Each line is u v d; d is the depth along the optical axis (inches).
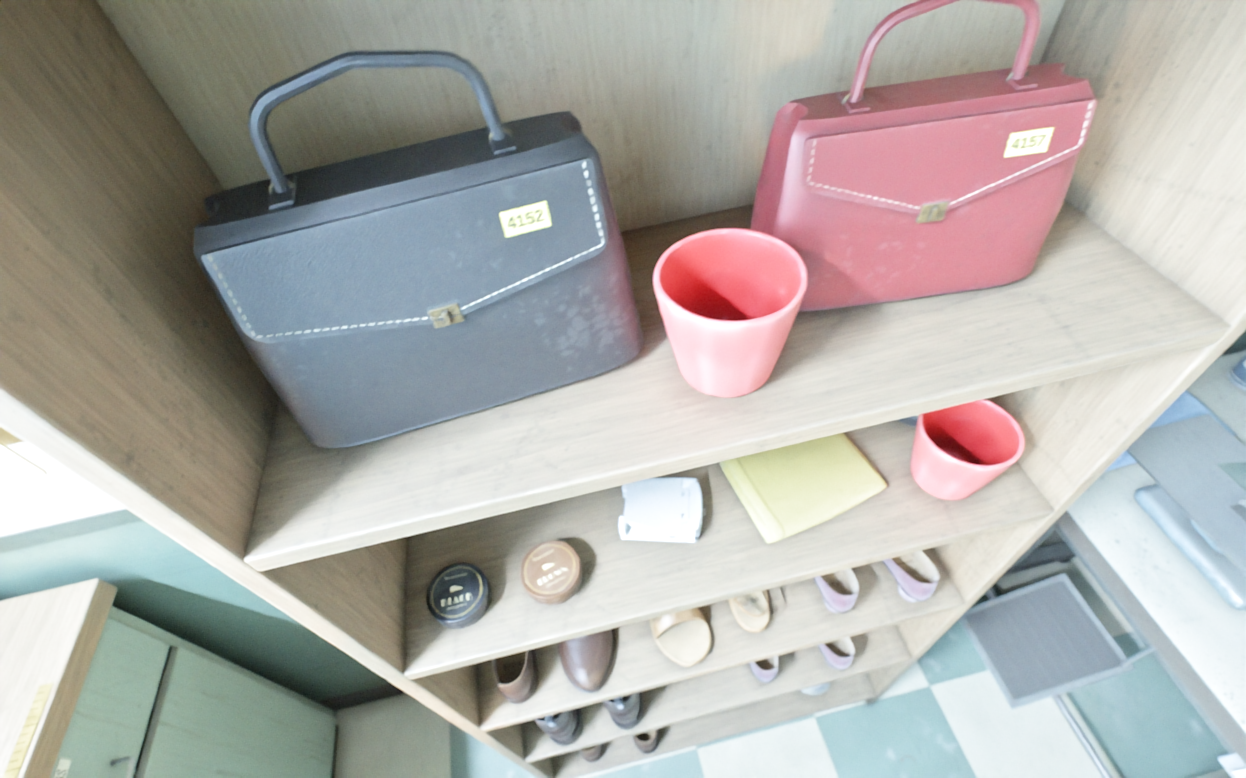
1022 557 60.40
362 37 17.75
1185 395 41.79
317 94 18.63
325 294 14.59
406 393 17.42
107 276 13.95
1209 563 33.38
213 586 39.45
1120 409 22.95
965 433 28.73
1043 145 16.59
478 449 18.19
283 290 14.27
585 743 44.14
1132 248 21.02
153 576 37.14
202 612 41.65
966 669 58.98
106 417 12.99
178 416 15.27
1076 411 25.04
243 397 18.38
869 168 16.67
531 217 14.86
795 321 20.40
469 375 17.67
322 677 54.91
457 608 26.20
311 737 52.77
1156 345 18.29
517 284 15.78
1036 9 15.16
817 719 57.45
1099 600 61.90
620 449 17.68
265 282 14.05
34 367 11.54
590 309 17.40
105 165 14.72
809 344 19.65
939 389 17.95
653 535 27.97
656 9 18.87
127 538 33.80
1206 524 32.13
